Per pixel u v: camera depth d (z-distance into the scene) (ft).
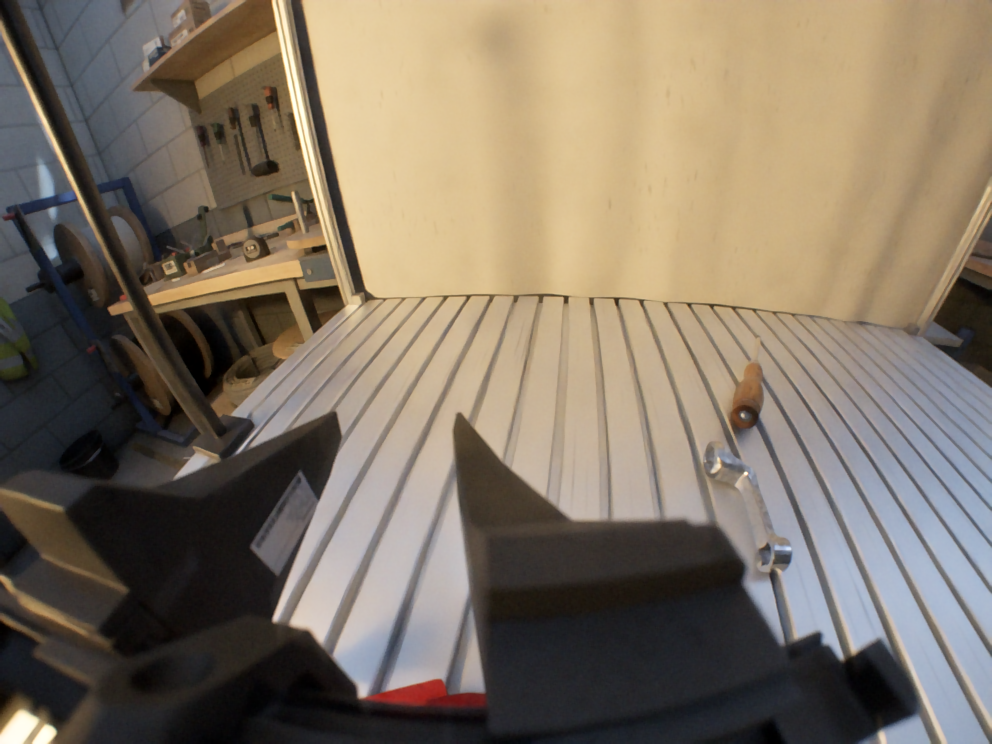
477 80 1.157
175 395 4.114
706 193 1.230
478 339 1.435
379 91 1.220
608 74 1.023
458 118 1.283
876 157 0.846
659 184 1.275
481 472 0.218
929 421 0.711
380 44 1.069
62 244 3.055
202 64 2.619
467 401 1.114
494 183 1.451
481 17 0.965
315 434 0.290
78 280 3.515
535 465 0.876
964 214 0.782
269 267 2.181
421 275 1.824
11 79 2.007
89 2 2.020
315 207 3.811
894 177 0.852
